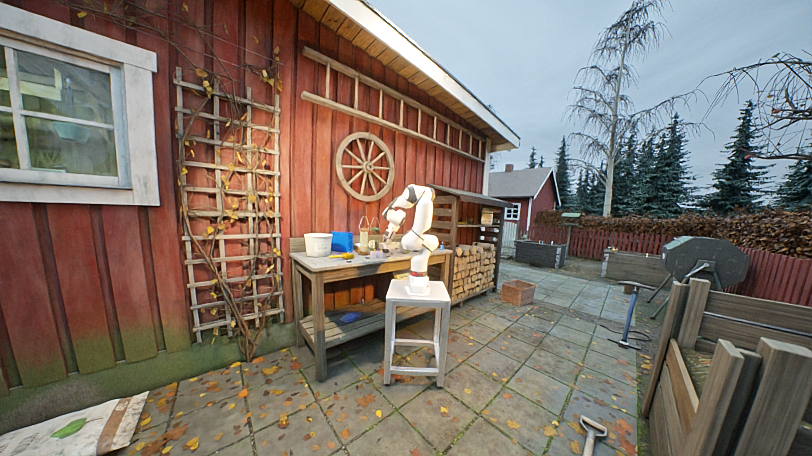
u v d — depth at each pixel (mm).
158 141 1155
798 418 418
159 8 1046
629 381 1510
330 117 1818
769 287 1857
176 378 1336
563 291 3593
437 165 2809
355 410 1243
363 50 1923
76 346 1031
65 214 965
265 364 1571
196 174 1291
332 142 1881
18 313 899
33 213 905
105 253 1082
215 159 1326
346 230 2070
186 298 1344
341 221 2023
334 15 1577
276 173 1559
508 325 2377
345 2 1407
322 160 1828
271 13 1432
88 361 1065
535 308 2858
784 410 431
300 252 1774
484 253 3131
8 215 855
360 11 1487
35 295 928
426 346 1948
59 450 794
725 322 992
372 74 2021
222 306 1486
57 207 945
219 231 1391
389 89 2061
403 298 1356
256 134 1480
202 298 1388
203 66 1234
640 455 997
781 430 434
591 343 2024
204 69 1202
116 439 890
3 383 886
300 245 1774
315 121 1757
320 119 1765
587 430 1105
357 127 2000
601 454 1007
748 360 479
